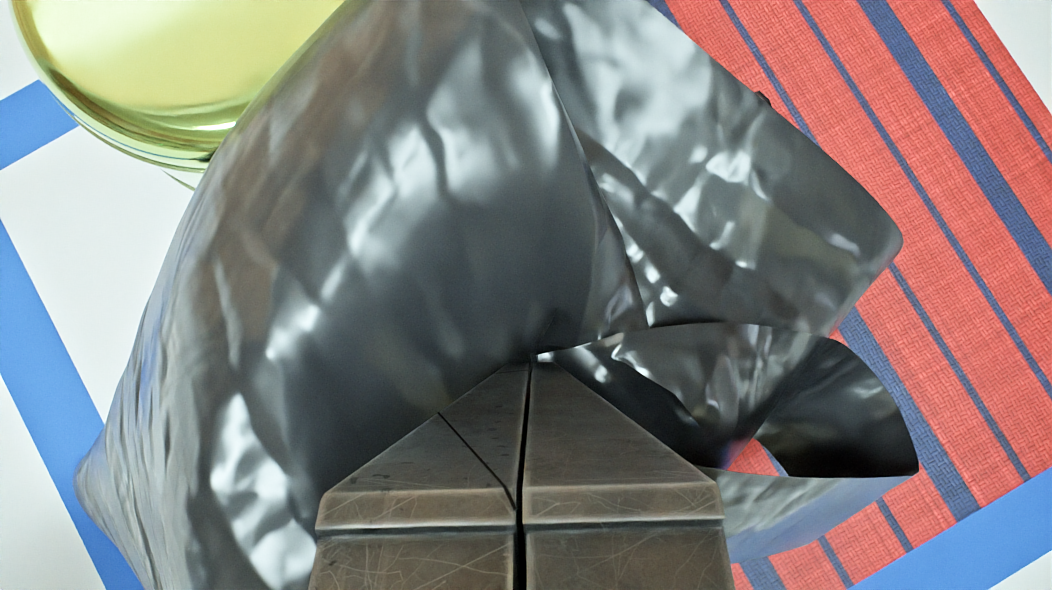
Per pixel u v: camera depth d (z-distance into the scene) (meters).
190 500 0.172
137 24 0.256
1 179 0.332
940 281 0.321
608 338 0.187
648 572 0.097
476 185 0.165
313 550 0.171
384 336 0.171
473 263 0.172
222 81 0.253
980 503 0.310
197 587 0.173
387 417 0.180
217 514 0.169
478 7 0.159
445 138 0.162
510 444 0.123
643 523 0.100
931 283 0.321
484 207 0.167
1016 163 0.328
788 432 0.253
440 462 0.115
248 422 0.167
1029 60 0.336
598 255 0.176
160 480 0.182
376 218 0.163
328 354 0.167
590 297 0.181
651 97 0.204
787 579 0.306
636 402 0.199
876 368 0.317
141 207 0.330
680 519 0.099
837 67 0.334
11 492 0.315
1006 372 0.316
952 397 0.315
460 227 0.167
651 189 0.204
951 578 0.308
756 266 0.208
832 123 0.331
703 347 0.192
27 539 0.313
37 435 0.318
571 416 0.139
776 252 0.209
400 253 0.166
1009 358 0.317
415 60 0.161
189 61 0.254
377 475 0.111
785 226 0.210
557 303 0.186
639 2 0.202
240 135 0.182
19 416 0.319
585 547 0.099
